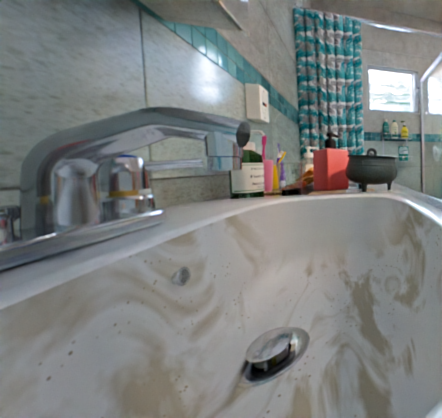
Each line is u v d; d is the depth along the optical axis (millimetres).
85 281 129
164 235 191
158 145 386
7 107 218
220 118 190
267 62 906
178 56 437
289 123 1197
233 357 206
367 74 2309
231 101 626
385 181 579
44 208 155
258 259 322
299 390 179
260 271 321
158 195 383
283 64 1121
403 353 202
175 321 185
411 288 275
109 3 313
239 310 260
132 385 146
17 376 99
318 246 399
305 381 187
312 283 333
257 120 752
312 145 1417
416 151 2480
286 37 1188
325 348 220
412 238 305
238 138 196
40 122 240
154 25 385
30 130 233
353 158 563
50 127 248
